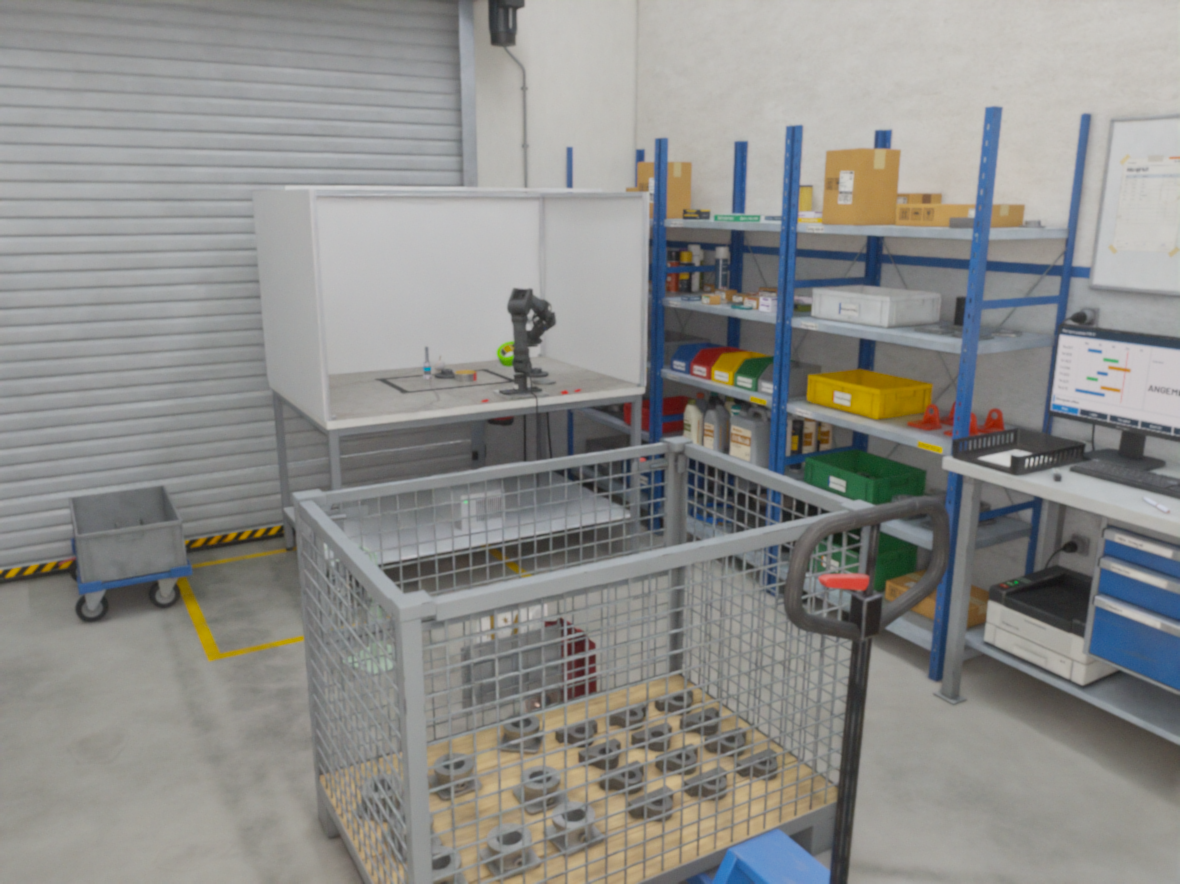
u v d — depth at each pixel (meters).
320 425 3.872
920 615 3.737
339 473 3.822
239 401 4.738
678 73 5.198
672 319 5.532
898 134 3.965
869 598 1.576
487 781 2.664
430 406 4.019
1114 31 3.149
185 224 4.476
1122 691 2.999
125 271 4.388
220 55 4.419
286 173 4.653
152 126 4.332
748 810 2.413
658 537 5.004
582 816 2.442
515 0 4.720
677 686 3.189
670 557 2.090
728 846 2.389
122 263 4.368
